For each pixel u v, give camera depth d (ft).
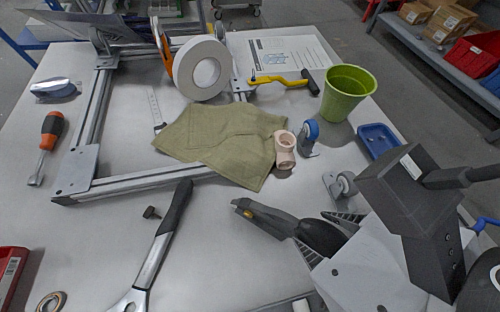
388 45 7.670
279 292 1.048
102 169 1.401
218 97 1.843
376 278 0.540
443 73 5.813
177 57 1.412
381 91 6.197
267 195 1.339
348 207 1.303
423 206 0.366
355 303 0.512
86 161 1.307
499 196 4.404
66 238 1.159
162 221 1.145
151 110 1.725
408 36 6.655
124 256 1.115
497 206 4.279
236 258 1.127
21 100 1.726
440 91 6.260
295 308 0.959
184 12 4.550
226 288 1.049
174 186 1.350
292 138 1.383
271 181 1.397
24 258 1.077
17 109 1.670
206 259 1.119
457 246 0.417
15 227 1.187
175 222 1.153
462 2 6.405
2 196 1.282
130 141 1.539
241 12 8.809
